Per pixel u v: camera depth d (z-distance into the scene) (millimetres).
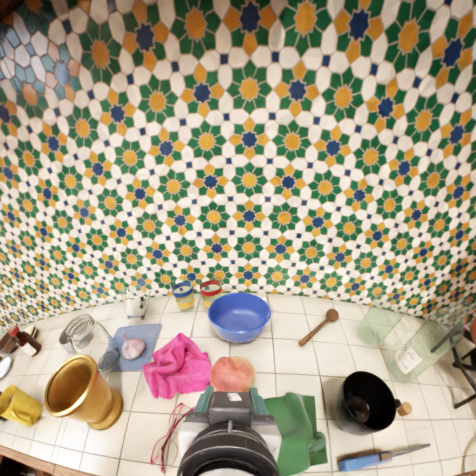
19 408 318
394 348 422
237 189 275
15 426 372
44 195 217
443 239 245
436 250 275
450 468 274
